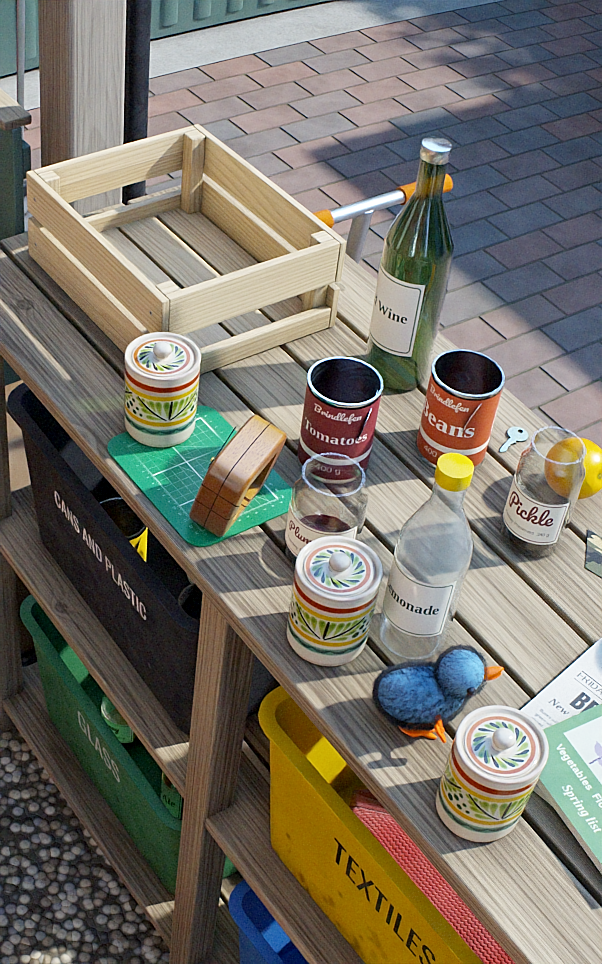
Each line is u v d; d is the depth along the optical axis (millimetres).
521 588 1315
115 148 1621
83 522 1691
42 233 1606
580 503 1398
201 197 1715
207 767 1540
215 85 3863
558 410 2911
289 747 1388
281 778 1454
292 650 1256
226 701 1454
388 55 4052
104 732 1894
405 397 1504
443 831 1126
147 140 1636
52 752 2169
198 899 1768
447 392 1354
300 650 1240
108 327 1546
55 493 1745
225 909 1984
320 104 3806
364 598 1177
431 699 1153
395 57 4051
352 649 1229
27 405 1768
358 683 1232
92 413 1471
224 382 1524
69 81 1953
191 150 1653
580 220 3444
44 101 2042
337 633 1204
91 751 2043
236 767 1569
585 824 1111
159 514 1371
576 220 3443
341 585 1184
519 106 3866
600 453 1361
